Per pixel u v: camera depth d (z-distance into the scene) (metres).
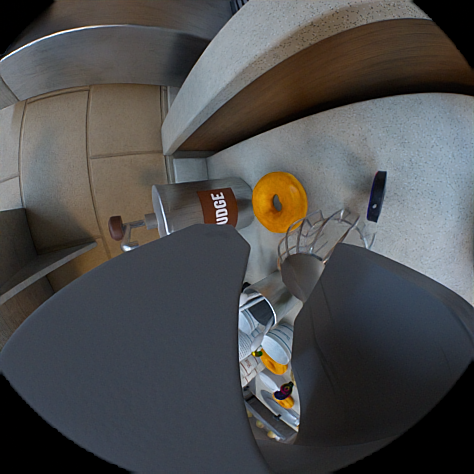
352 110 0.128
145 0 0.083
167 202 0.209
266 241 0.301
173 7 0.117
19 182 0.165
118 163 0.320
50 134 0.201
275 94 0.161
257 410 0.744
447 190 0.065
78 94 0.218
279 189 0.206
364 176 0.140
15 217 0.145
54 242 0.240
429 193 0.083
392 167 0.112
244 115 0.224
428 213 0.087
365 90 0.121
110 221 0.196
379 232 0.136
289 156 0.218
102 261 0.318
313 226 0.160
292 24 0.052
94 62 0.141
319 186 0.191
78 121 0.239
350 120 0.135
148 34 0.131
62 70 0.111
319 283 0.063
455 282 0.053
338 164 0.162
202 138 0.323
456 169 0.052
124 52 0.152
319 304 0.056
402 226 0.113
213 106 0.166
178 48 0.183
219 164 0.385
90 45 0.099
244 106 0.193
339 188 0.168
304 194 0.192
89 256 0.297
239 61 0.098
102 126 0.279
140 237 0.374
